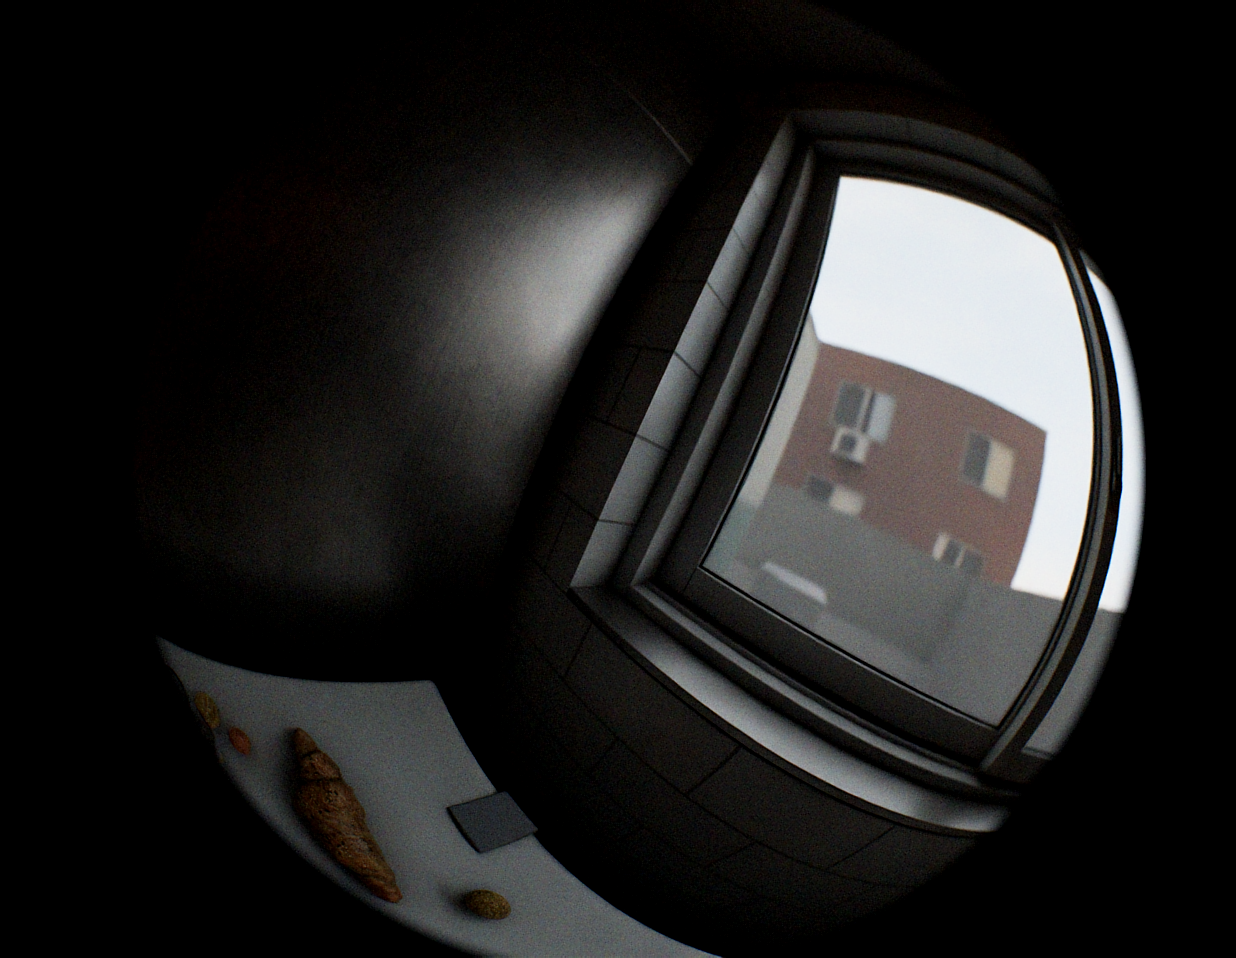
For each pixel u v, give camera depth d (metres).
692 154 0.325
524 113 0.167
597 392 0.389
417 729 0.190
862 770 0.147
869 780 0.132
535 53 0.107
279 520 0.168
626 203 0.308
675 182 0.335
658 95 0.231
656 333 0.350
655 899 0.140
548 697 0.337
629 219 0.323
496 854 0.098
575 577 0.353
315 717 0.116
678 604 0.368
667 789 0.215
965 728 0.120
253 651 0.129
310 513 0.196
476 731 0.434
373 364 0.208
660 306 0.356
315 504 0.199
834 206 0.344
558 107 0.182
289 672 0.173
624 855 0.202
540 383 0.342
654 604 0.359
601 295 0.349
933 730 0.150
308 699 0.126
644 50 0.159
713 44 0.229
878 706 0.209
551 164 0.225
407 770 0.139
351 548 0.238
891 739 0.170
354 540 0.239
